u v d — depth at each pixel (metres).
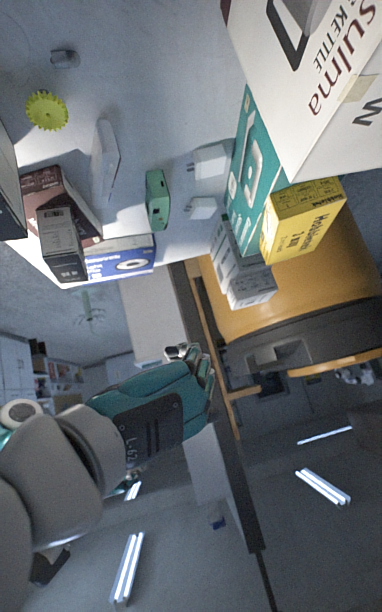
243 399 7.591
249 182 0.494
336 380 7.745
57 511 0.097
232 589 2.461
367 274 1.391
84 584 3.117
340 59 0.185
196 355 0.182
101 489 0.124
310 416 7.508
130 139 0.454
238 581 2.534
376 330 1.287
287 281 1.364
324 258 1.355
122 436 0.137
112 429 0.134
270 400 7.596
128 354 7.286
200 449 2.121
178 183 0.583
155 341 2.314
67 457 0.109
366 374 3.599
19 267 2.163
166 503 4.517
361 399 6.971
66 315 3.467
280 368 1.583
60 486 0.101
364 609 1.738
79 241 0.531
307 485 3.970
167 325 2.348
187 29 0.333
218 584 2.565
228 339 1.698
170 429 0.154
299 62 0.220
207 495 2.047
